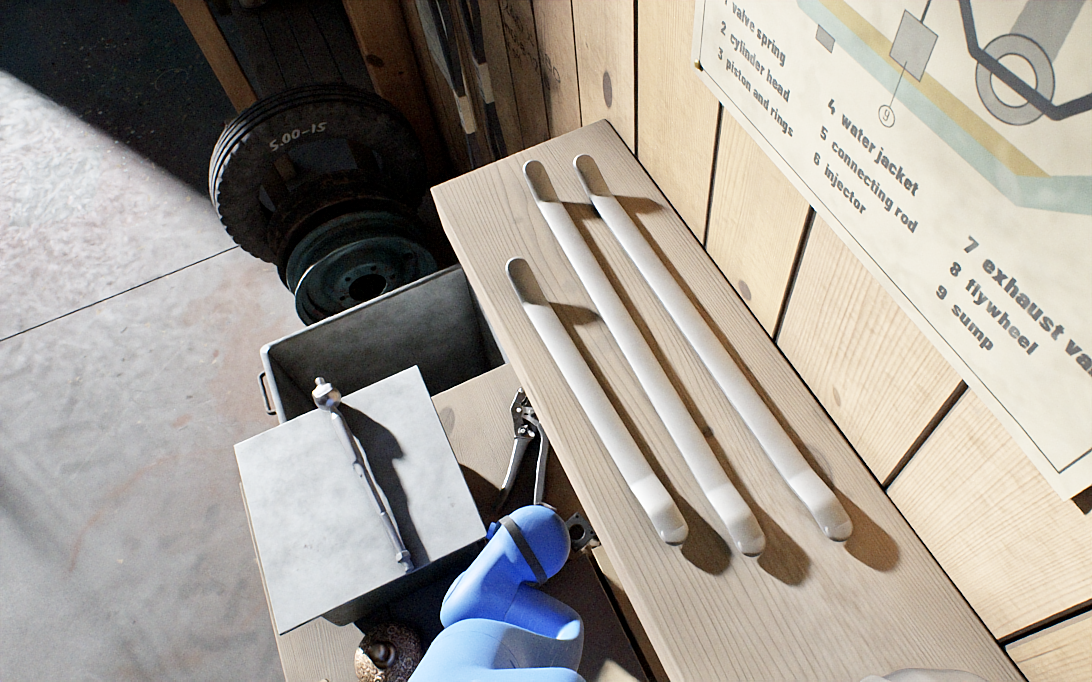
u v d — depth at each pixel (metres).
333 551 0.928
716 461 0.646
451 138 2.264
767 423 0.659
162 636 1.924
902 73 0.406
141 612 1.962
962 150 0.390
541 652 0.634
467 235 0.816
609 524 0.634
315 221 2.116
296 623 0.887
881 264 0.498
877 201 0.474
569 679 0.494
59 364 2.411
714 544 0.616
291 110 1.935
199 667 1.874
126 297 2.530
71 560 2.057
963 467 0.510
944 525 0.563
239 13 2.943
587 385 0.696
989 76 0.355
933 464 0.543
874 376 0.572
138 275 2.577
